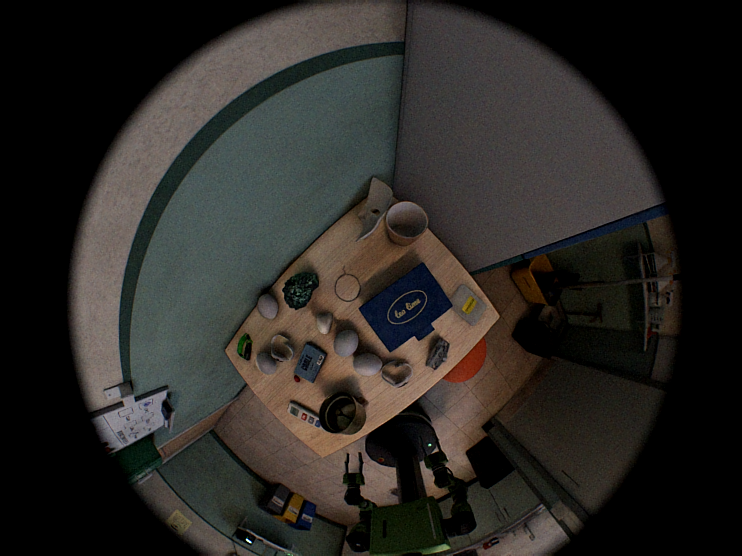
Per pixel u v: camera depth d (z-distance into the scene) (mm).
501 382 1194
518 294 1197
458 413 1204
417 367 487
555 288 869
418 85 146
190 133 53
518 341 1158
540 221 207
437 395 1212
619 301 399
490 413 1192
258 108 94
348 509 1218
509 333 1197
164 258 133
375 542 225
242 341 488
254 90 65
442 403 1210
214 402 788
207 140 80
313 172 276
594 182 64
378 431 965
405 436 960
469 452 1148
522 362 1188
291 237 404
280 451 1249
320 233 497
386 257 493
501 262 399
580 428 382
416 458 870
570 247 711
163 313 178
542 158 118
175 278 175
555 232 189
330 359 495
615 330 478
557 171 111
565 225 160
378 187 421
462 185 314
